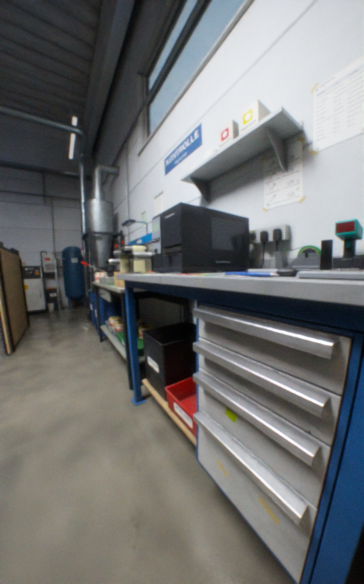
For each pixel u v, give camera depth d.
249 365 0.397
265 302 0.373
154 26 1.712
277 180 0.909
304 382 0.314
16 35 2.415
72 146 3.843
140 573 0.466
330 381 0.277
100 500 0.654
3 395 1.272
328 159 0.712
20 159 4.027
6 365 1.723
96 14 2.284
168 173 1.776
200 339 0.564
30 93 3.366
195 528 0.568
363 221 0.647
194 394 1.066
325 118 0.694
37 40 2.529
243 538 0.535
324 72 0.670
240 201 1.124
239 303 0.430
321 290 0.244
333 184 0.712
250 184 1.048
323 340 0.261
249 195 1.064
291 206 0.871
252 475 0.385
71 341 2.405
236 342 0.445
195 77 1.296
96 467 0.786
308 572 0.318
